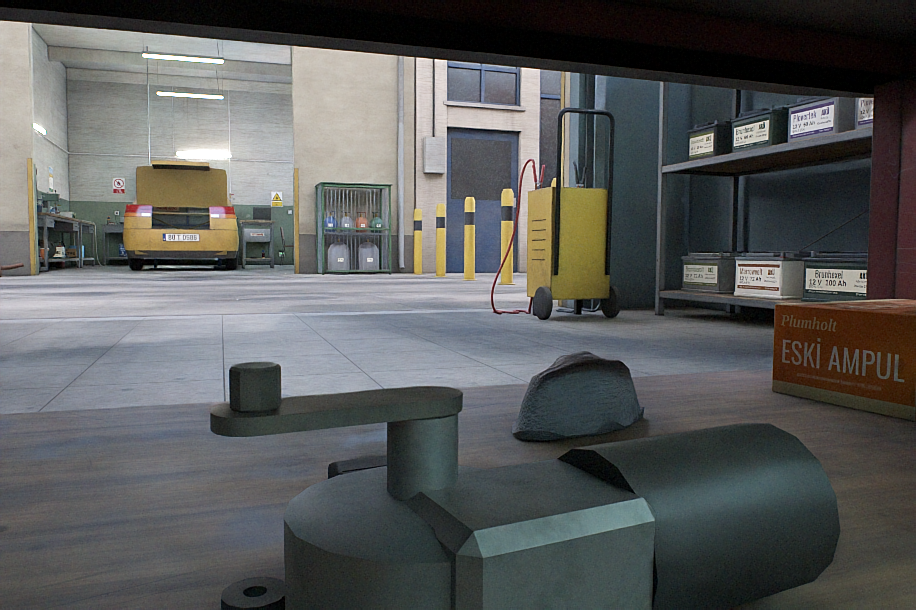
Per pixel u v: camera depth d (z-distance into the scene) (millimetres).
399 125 9947
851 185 2900
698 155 3222
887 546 296
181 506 341
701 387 653
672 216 3892
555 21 657
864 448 447
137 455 426
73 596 250
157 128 15585
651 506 203
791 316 612
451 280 7618
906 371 522
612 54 719
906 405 522
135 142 15461
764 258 2831
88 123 15137
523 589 178
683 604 204
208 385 1556
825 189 3027
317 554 186
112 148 15322
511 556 176
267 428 184
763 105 3365
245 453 432
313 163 9697
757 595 226
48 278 7725
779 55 742
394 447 209
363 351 2106
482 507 193
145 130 15510
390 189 9463
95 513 331
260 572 271
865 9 690
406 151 10104
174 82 15633
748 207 3477
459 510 191
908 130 808
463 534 178
